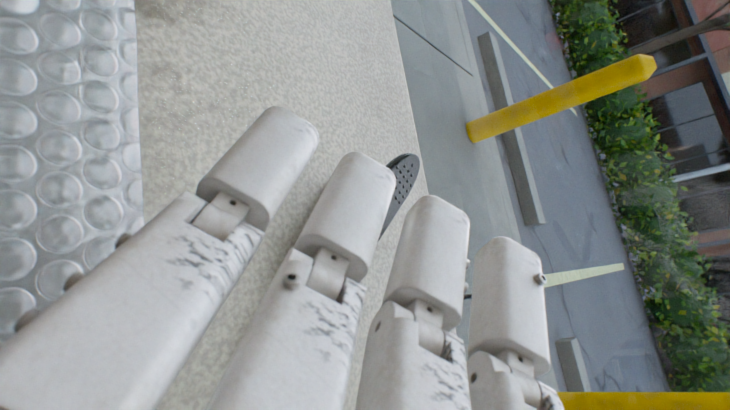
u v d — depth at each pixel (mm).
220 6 177
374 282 206
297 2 221
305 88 206
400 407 56
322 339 58
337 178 88
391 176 95
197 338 52
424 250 84
